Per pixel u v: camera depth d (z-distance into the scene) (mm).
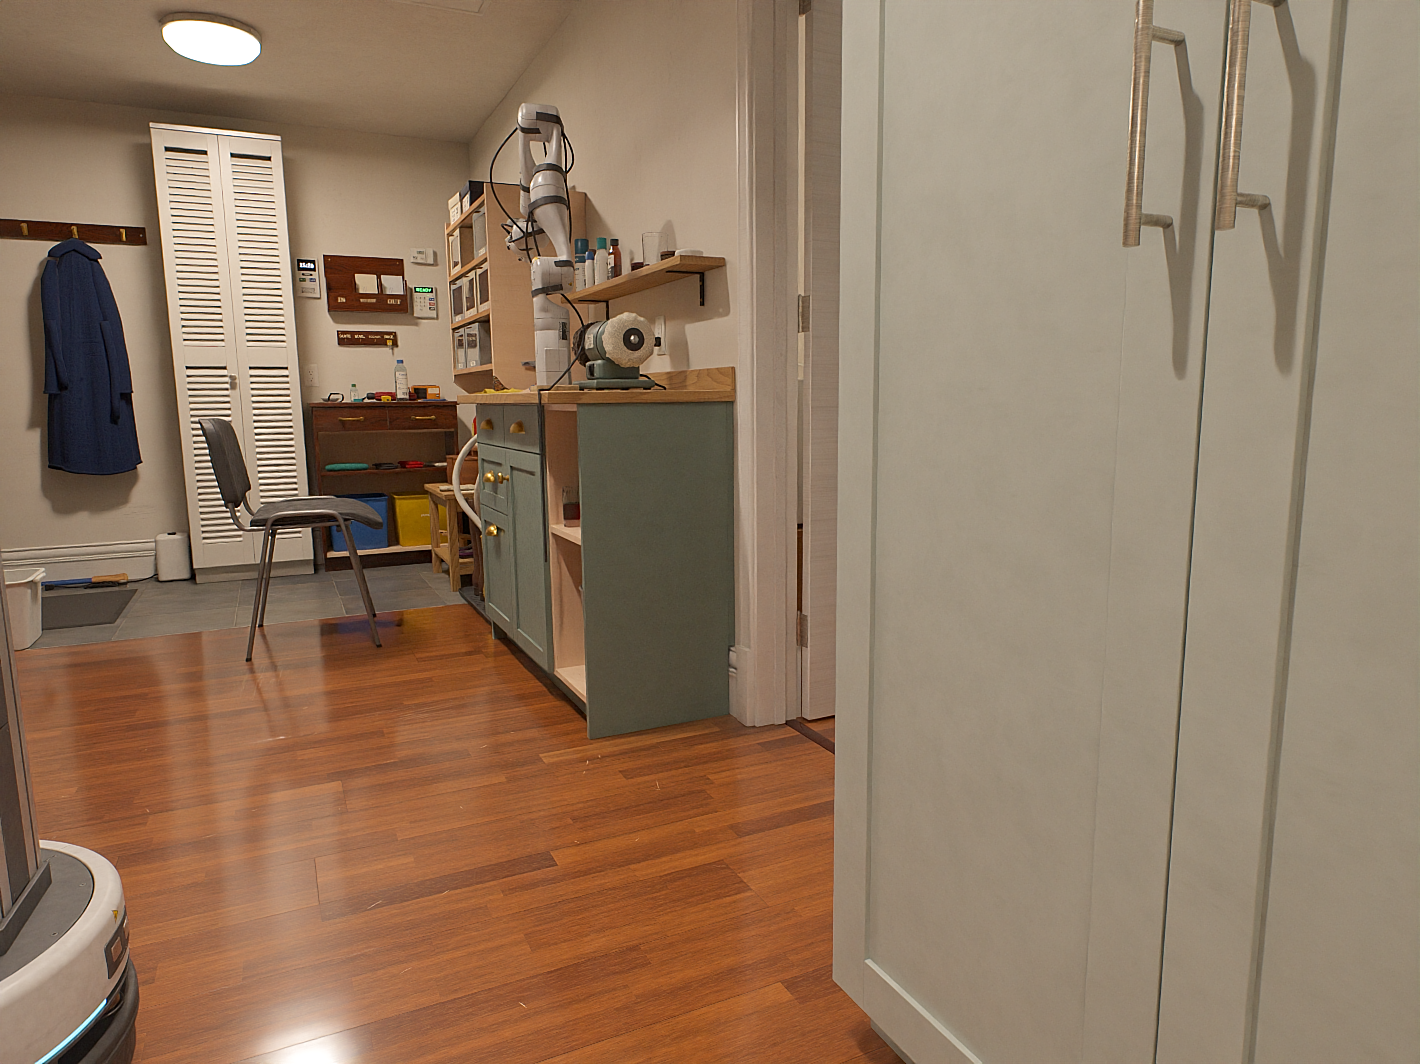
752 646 2354
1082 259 758
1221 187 591
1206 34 638
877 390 1023
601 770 2112
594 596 2258
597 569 2252
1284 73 592
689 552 2358
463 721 2445
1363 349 570
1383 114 550
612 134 2991
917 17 919
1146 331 699
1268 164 606
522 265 3212
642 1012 1277
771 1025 1248
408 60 3720
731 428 2364
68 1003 996
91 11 3224
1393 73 543
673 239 2620
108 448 4287
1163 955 734
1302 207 589
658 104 2642
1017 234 820
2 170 4080
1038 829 853
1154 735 721
